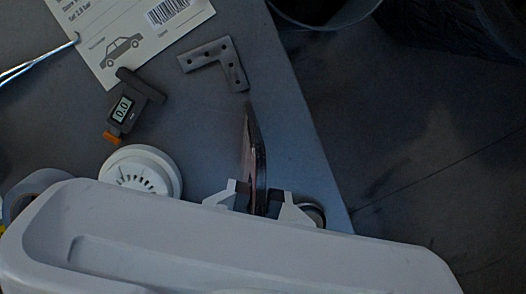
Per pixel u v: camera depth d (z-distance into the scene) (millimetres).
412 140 1349
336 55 1190
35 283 73
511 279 1786
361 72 1222
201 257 112
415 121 1319
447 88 1280
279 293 88
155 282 99
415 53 1215
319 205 393
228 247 121
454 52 906
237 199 179
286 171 373
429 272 134
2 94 304
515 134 1399
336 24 729
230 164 362
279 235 135
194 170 361
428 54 1221
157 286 98
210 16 304
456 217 1530
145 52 309
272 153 363
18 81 302
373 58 1207
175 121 339
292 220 162
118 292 78
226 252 118
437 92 1282
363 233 1495
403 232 1521
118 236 110
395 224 1498
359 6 748
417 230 1528
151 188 329
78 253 100
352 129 1302
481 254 1654
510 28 609
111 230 112
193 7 299
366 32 1169
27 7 277
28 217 98
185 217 131
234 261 115
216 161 359
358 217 1459
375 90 1253
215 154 356
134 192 138
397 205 1460
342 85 1233
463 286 1732
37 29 287
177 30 305
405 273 130
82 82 313
